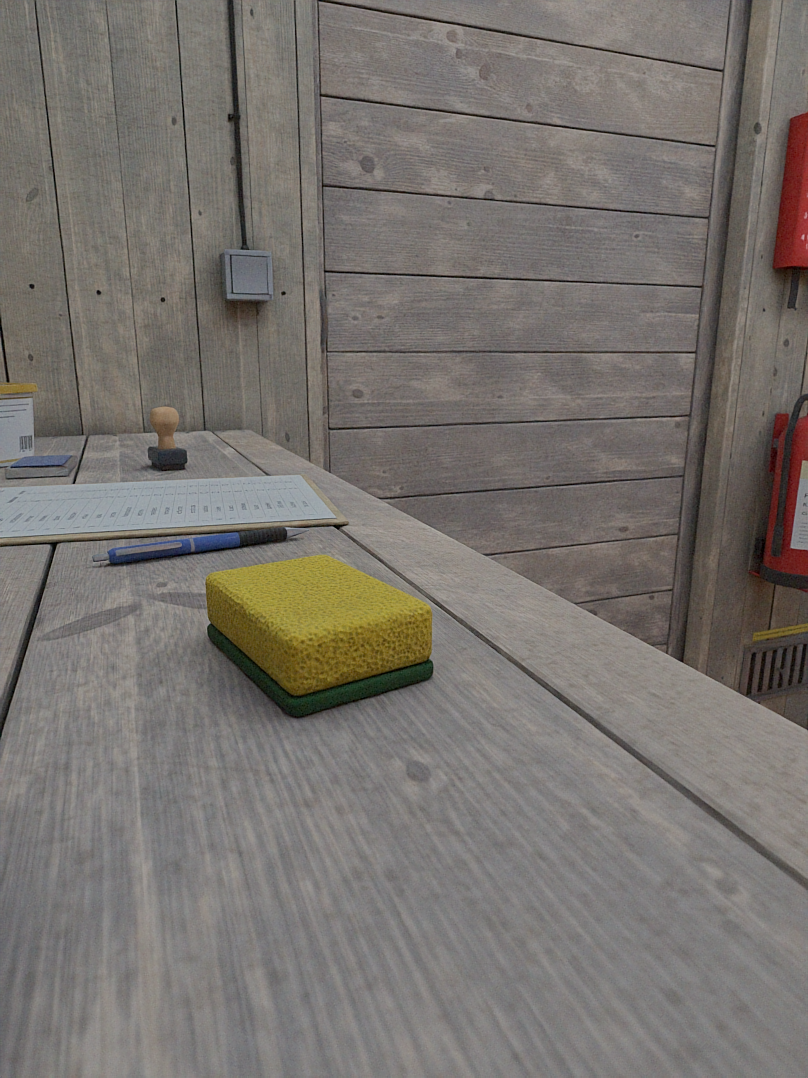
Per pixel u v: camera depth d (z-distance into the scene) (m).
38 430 1.145
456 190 1.379
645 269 1.571
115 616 0.353
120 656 0.306
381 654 0.266
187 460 0.806
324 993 0.144
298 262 1.229
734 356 1.614
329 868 0.179
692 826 0.194
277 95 1.158
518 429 1.549
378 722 0.250
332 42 1.241
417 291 1.397
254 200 1.181
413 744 0.236
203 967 0.150
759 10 1.469
